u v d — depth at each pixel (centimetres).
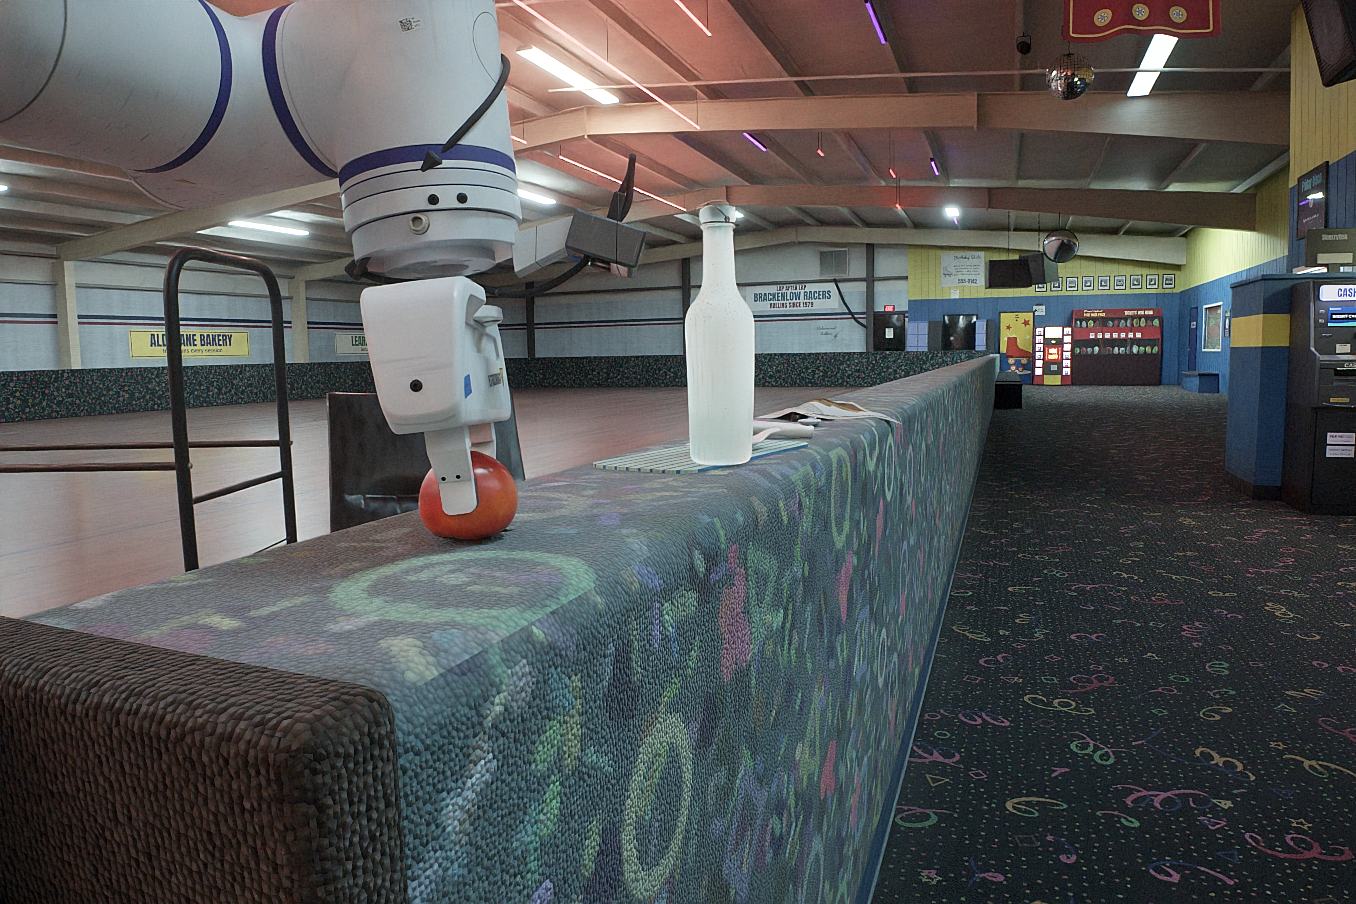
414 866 27.7
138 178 48.0
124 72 35.9
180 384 174.5
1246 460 562.5
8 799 28.8
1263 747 203.8
